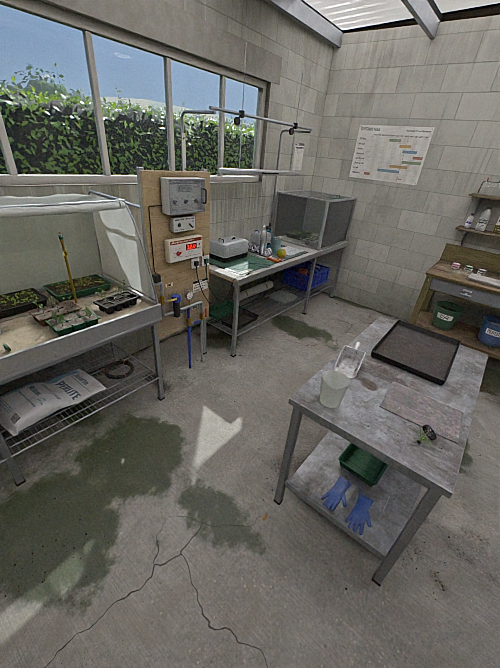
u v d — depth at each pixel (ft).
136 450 6.888
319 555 5.399
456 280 10.057
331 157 13.303
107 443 6.979
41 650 4.127
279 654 4.292
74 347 5.710
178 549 5.289
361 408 4.670
